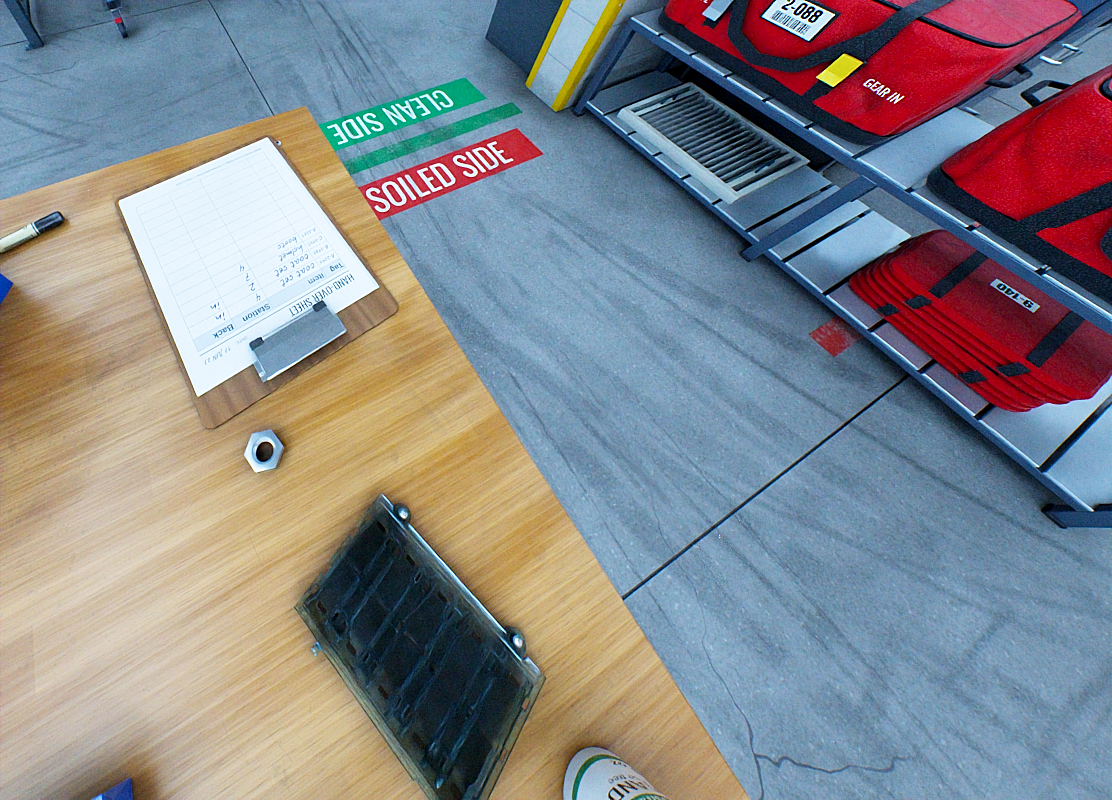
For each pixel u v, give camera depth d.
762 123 1.879
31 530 0.361
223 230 0.532
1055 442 1.072
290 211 0.549
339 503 0.371
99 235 0.534
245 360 0.439
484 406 0.417
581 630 0.325
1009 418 1.104
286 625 0.326
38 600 0.335
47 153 1.777
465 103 1.958
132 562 0.348
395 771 0.285
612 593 0.337
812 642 0.926
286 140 0.631
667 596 0.970
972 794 0.806
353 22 2.354
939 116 1.239
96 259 0.514
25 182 1.686
